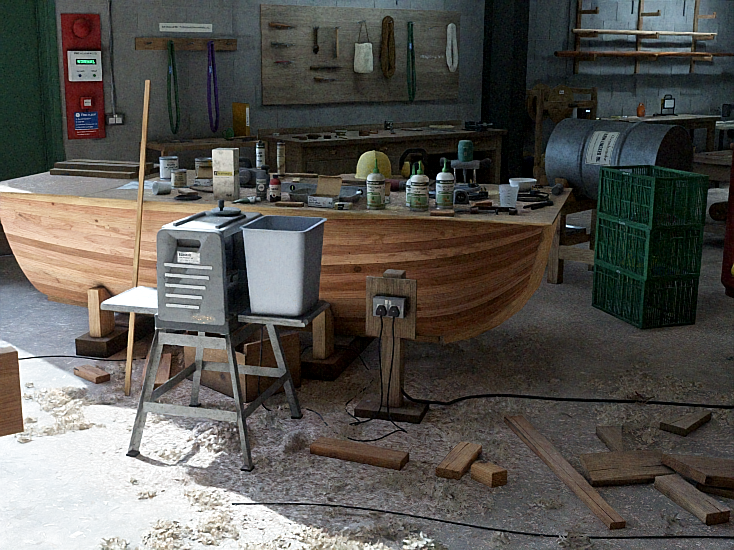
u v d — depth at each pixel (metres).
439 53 10.252
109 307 4.300
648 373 5.393
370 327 4.646
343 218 4.894
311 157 8.756
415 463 4.183
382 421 4.664
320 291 5.191
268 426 4.560
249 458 4.113
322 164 8.811
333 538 3.508
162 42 8.424
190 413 4.158
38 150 8.164
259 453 4.285
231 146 8.470
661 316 6.259
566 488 3.976
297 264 4.034
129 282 5.474
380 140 9.120
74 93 8.067
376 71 9.819
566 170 7.226
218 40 8.730
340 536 3.531
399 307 4.538
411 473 4.101
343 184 5.504
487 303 5.315
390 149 9.264
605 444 4.409
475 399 4.931
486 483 3.991
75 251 5.461
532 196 5.305
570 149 7.183
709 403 4.943
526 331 6.134
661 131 6.813
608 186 7.051
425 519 3.706
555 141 7.278
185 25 8.545
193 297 4.080
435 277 5.145
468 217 4.663
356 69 9.558
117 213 5.188
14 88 7.957
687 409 4.792
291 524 3.657
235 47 8.842
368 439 4.449
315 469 4.130
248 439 4.129
